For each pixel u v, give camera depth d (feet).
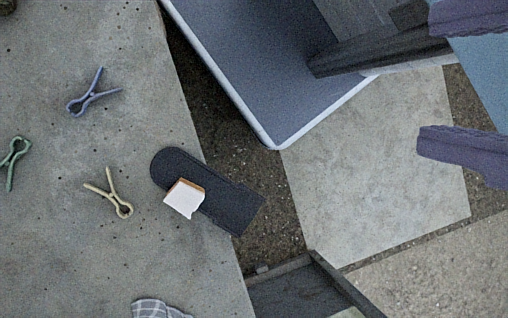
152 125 1.623
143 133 1.619
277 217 4.515
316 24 3.585
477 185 5.065
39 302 1.611
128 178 1.628
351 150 4.611
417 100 4.721
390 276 4.976
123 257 1.663
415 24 2.037
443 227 5.030
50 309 1.624
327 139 4.528
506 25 0.389
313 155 4.514
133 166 1.627
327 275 4.074
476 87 0.739
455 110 4.857
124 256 1.664
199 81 4.135
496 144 0.394
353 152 4.620
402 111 4.695
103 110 1.574
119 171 1.617
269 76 3.548
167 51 1.604
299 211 4.562
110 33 1.545
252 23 3.457
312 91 3.655
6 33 1.467
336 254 4.736
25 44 1.485
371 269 4.906
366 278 4.902
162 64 1.602
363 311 3.339
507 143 0.383
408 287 5.057
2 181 1.526
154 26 1.578
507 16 0.376
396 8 2.080
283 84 3.586
